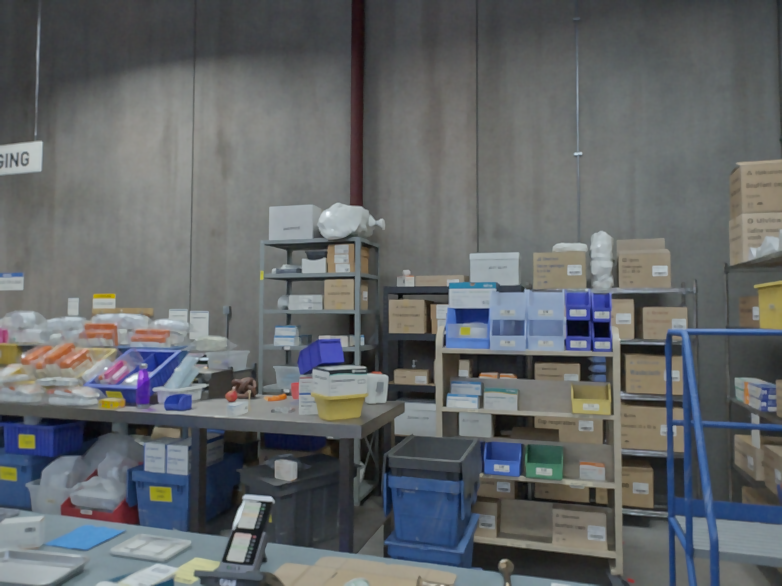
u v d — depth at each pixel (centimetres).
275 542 283.2
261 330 487.2
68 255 654.9
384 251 546.0
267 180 585.3
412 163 541.7
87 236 648.2
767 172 351.6
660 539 406.5
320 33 575.1
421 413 470.4
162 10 631.7
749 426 230.6
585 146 497.3
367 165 554.7
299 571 161.3
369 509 351.2
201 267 603.4
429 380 482.1
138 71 637.6
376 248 516.4
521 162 512.5
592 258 444.7
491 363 512.6
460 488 275.2
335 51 569.5
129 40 642.9
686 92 476.1
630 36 490.6
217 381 373.5
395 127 548.1
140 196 629.7
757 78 461.4
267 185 585.1
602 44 496.9
